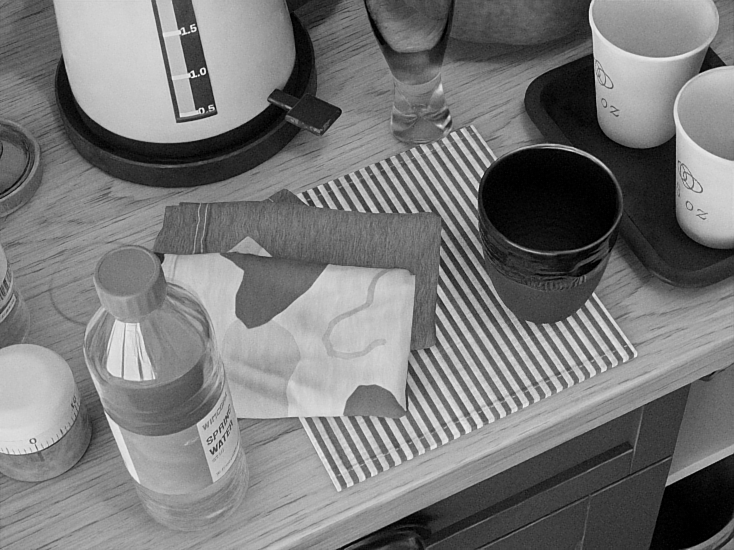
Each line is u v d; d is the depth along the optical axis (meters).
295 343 0.826
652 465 1.006
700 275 0.847
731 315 0.853
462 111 0.963
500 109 0.963
